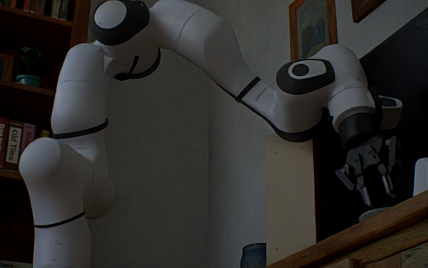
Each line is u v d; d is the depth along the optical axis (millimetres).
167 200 2842
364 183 1370
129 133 2877
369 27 2166
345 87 1452
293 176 1618
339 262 1293
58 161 1446
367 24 2179
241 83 1611
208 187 2938
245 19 2938
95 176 1547
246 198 2641
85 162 1525
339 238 1309
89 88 1582
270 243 1581
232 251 2655
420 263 1145
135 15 1569
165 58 3074
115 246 2685
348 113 1431
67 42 2709
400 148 1364
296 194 1599
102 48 1625
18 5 2835
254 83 1611
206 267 2808
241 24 2962
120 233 2712
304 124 1520
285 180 1622
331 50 1518
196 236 2838
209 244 2831
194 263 2793
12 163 2374
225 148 2872
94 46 1634
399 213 1177
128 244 2709
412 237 1174
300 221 1571
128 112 2909
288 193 1607
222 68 1587
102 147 1586
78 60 1607
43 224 1463
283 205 1602
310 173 1603
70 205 1465
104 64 1627
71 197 1467
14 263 2233
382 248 1236
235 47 1595
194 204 2884
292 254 1441
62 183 1456
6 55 2630
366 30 2178
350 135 1400
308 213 1570
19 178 2337
